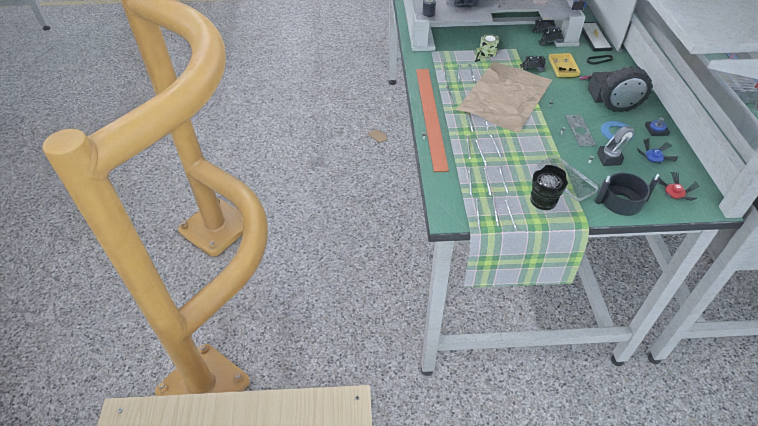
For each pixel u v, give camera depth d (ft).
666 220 4.265
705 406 5.897
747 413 5.845
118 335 6.492
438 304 5.078
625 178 4.421
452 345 5.695
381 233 7.539
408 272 7.096
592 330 5.757
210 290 5.327
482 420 5.802
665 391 6.011
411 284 6.970
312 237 7.494
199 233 7.397
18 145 8.795
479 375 6.142
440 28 6.218
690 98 4.774
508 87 5.424
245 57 10.500
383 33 11.078
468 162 4.699
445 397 5.972
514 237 4.195
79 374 6.163
